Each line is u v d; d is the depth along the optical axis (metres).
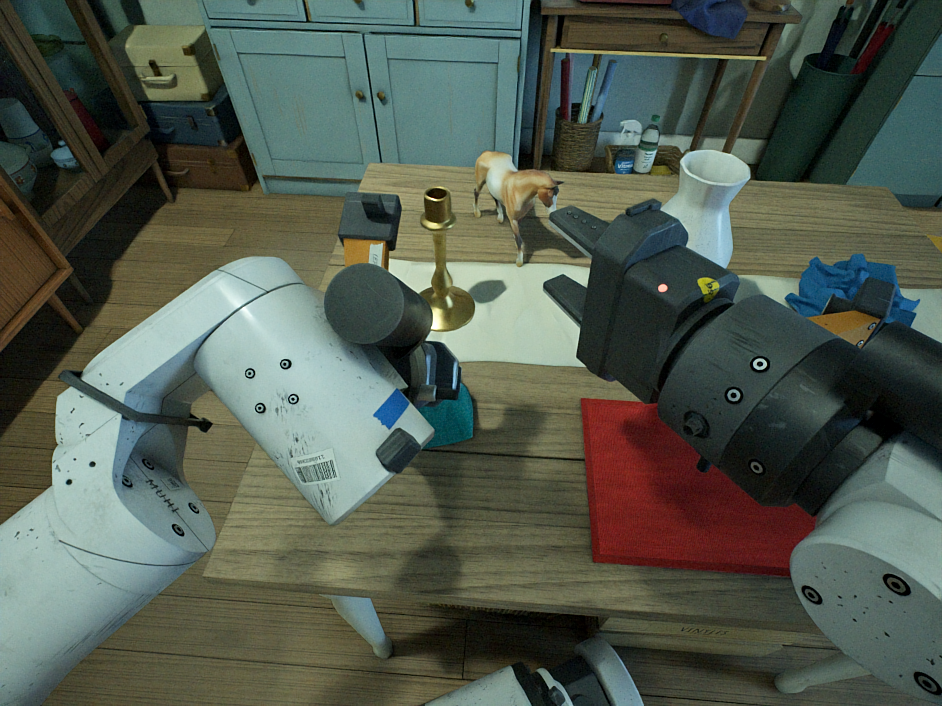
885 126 1.900
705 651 1.074
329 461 0.211
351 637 1.103
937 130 1.898
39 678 0.196
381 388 0.230
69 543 0.191
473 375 0.642
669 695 1.041
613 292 0.291
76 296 1.785
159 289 1.813
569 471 0.557
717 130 2.331
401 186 0.924
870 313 0.286
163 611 1.133
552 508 0.529
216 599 1.152
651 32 1.660
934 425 0.185
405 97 1.836
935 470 0.194
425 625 1.120
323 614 1.132
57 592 0.189
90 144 1.674
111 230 2.034
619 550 0.499
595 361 0.334
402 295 0.211
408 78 1.785
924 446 0.202
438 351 0.418
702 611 0.467
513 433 0.588
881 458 0.202
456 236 0.829
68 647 0.197
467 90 1.802
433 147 1.975
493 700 0.526
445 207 0.577
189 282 1.839
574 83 2.219
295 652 1.084
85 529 0.192
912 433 0.206
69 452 0.196
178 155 2.113
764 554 0.498
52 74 1.520
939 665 0.171
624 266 0.278
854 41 2.024
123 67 1.907
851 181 2.075
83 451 0.197
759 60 1.713
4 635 0.184
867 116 1.981
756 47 1.674
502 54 1.699
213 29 1.704
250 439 1.421
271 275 0.228
